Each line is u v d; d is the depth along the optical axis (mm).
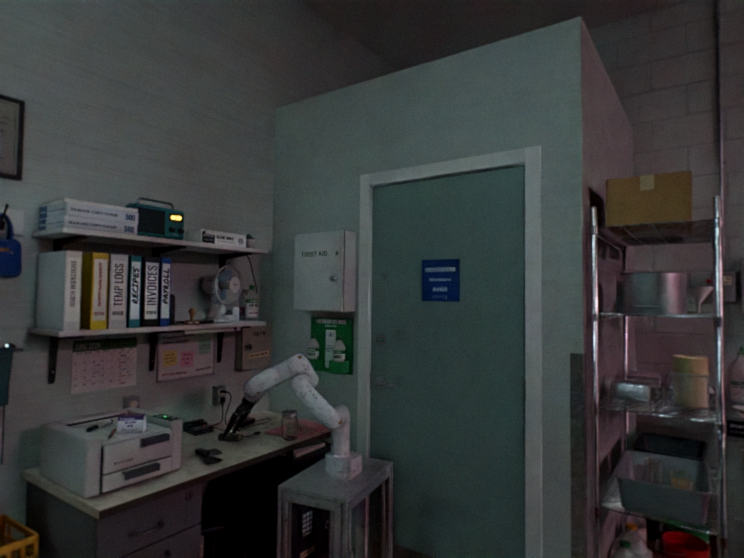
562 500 1968
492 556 2124
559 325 2002
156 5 2378
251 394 2090
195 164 2547
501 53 2191
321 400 1956
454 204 2295
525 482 2055
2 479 1837
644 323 3260
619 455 2663
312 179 2817
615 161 2690
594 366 1980
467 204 2257
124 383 2218
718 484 1736
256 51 2902
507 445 2105
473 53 2269
